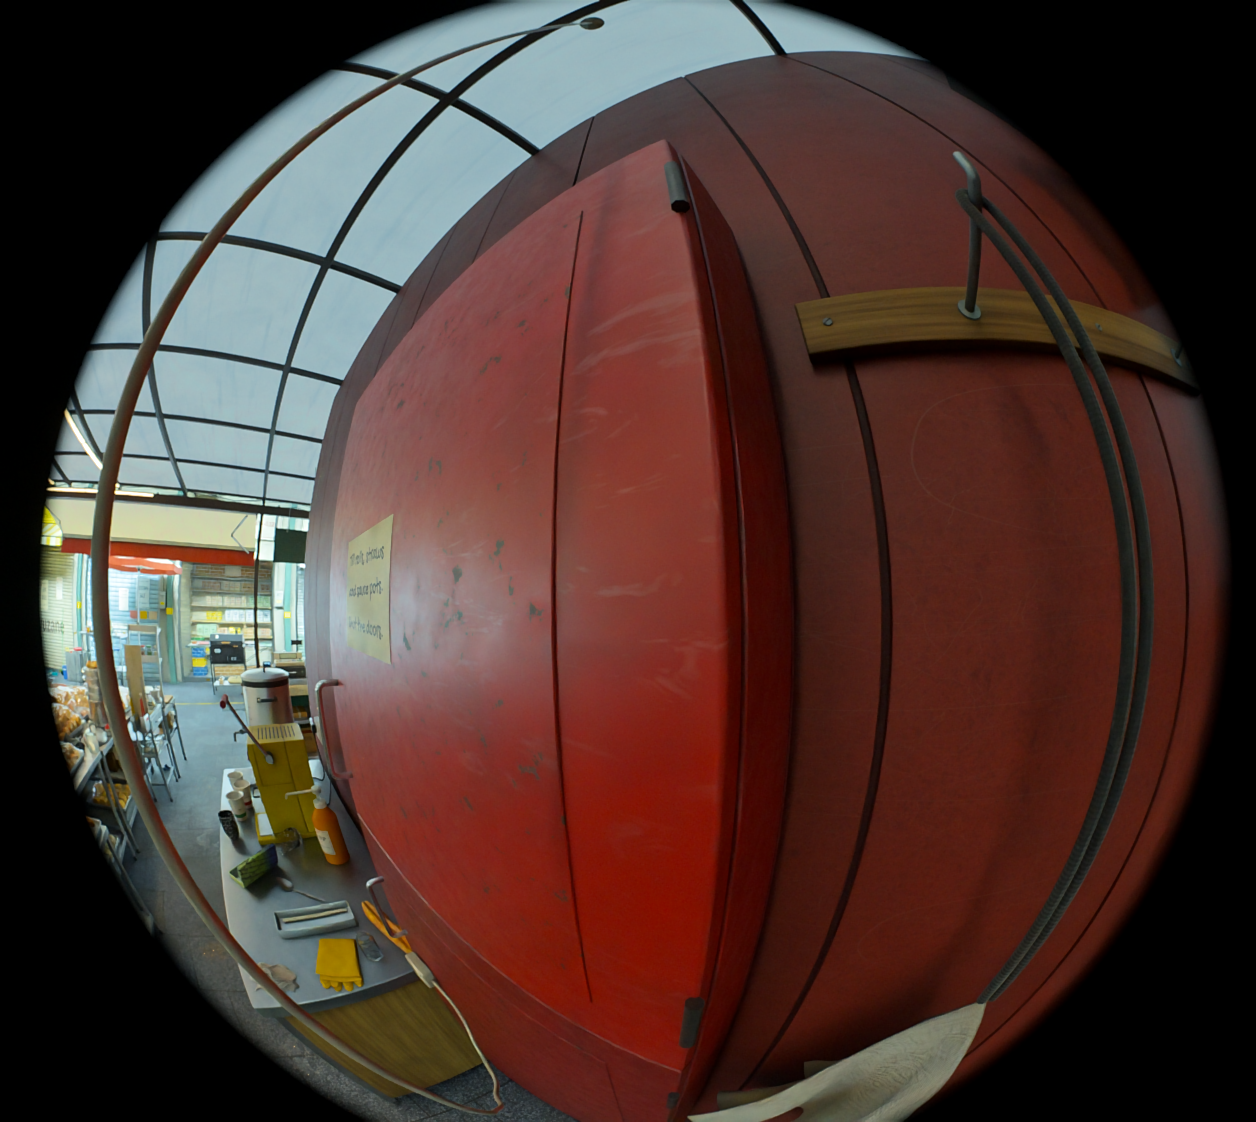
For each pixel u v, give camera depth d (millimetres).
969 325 129
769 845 172
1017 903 86
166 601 2785
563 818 140
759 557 141
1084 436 94
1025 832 105
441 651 196
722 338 131
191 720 2007
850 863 177
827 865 185
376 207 558
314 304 857
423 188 567
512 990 182
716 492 110
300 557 2786
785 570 188
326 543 1044
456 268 610
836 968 158
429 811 219
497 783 165
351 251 698
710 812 105
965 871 126
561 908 141
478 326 206
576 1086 144
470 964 223
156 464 1002
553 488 148
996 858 114
